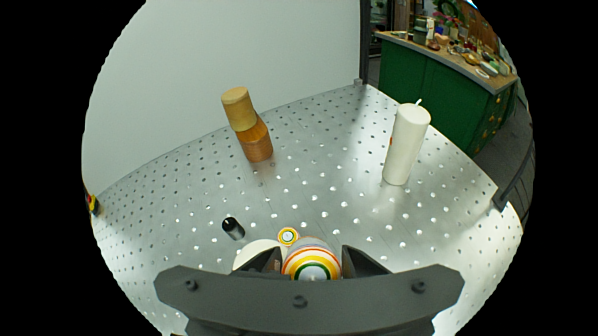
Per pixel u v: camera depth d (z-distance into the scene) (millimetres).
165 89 496
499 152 1503
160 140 588
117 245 358
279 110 728
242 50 546
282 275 64
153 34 360
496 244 288
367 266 104
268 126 664
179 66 477
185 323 249
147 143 563
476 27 2858
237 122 508
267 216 432
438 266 54
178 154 616
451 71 974
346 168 508
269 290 54
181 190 502
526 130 1714
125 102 431
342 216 417
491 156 1484
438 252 326
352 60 750
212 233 407
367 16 608
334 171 505
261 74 631
